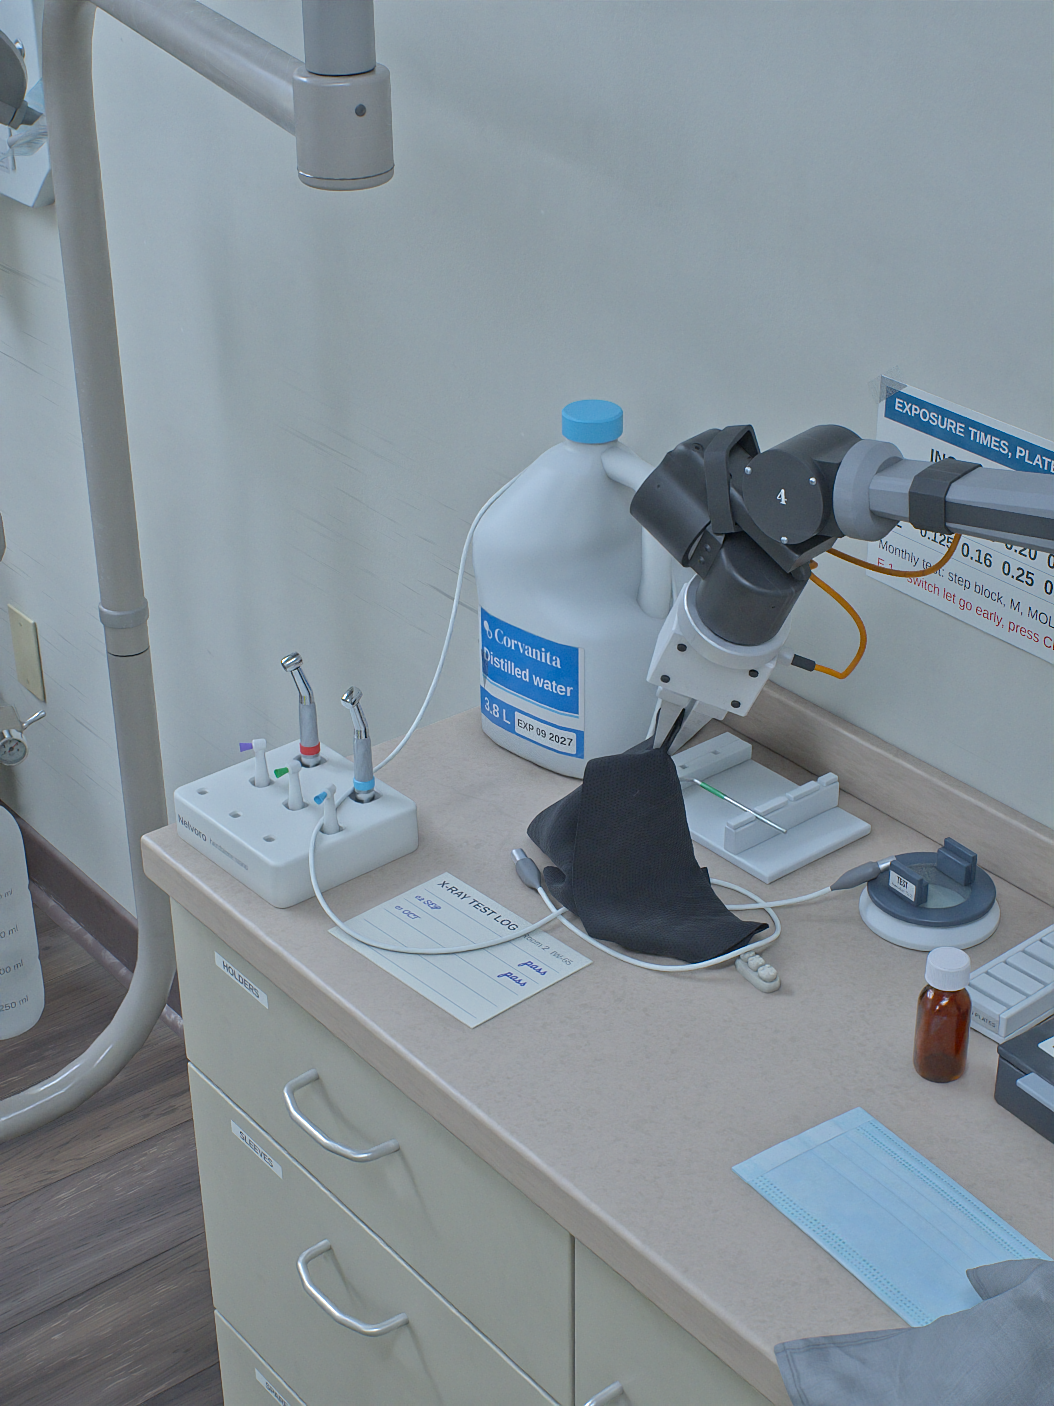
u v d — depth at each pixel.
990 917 1.508
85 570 2.677
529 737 1.698
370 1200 1.549
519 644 1.667
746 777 1.677
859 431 1.564
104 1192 2.581
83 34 1.869
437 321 1.931
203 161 2.161
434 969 1.480
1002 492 1.186
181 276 2.266
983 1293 1.174
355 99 1.315
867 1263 1.232
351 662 2.235
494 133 1.786
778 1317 1.201
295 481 2.212
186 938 1.661
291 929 1.524
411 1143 1.471
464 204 1.848
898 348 1.509
